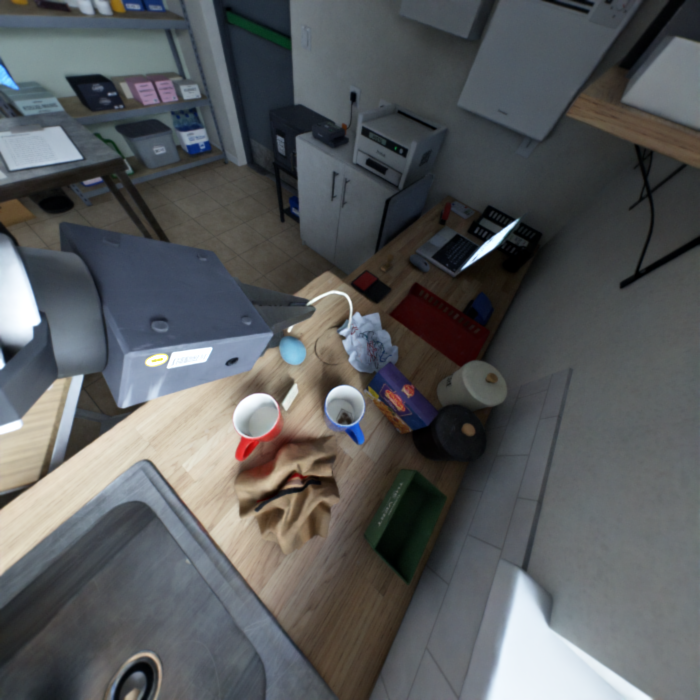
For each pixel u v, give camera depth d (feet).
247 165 8.558
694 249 1.198
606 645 0.586
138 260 0.384
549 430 1.180
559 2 2.561
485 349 2.821
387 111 4.053
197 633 1.401
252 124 7.544
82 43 5.507
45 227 5.779
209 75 6.695
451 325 2.917
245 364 0.501
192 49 6.492
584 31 2.575
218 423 1.489
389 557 1.275
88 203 6.318
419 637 1.020
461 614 0.929
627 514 0.721
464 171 4.292
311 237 6.252
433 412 1.296
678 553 0.586
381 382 1.413
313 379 1.731
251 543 1.227
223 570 1.153
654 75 0.865
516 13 2.773
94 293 0.291
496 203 4.291
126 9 5.341
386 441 1.586
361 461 1.501
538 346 1.901
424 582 1.208
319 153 4.446
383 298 2.994
